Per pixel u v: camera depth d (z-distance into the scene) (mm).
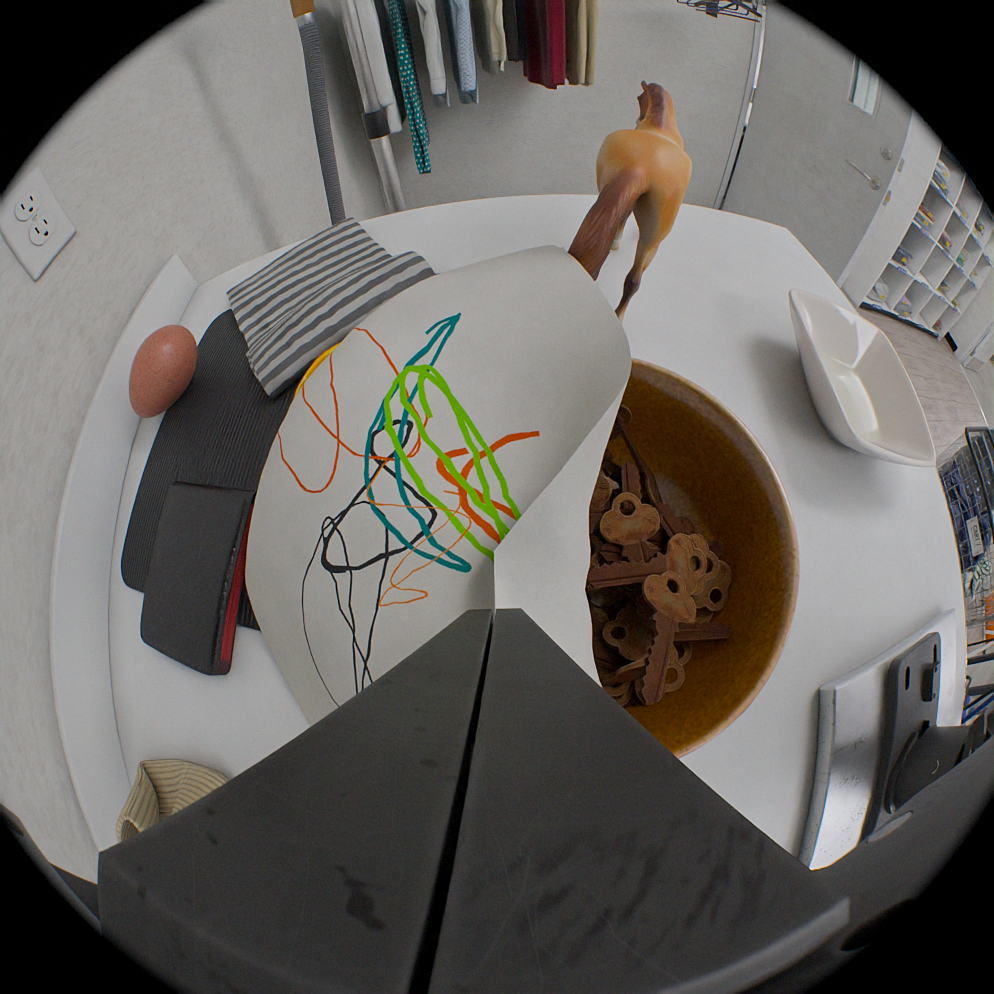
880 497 174
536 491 140
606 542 146
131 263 197
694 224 277
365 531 129
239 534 178
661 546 162
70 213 83
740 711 99
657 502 153
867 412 189
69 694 114
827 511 176
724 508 153
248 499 184
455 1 274
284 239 530
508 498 136
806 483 183
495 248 263
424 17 330
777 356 216
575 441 138
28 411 111
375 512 130
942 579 144
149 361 186
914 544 159
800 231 925
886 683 120
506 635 69
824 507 177
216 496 186
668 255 255
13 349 80
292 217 548
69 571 147
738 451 138
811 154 592
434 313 151
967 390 1229
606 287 241
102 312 178
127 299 207
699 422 148
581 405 135
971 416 1140
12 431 96
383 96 590
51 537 140
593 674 115
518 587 117
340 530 131
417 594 119
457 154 1187
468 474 137
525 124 1052
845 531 170
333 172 384
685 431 156
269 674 168
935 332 1326
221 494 186
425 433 140
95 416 181
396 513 130
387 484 133
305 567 134
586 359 133
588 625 124
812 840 96
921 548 157
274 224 484
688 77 668
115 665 168
